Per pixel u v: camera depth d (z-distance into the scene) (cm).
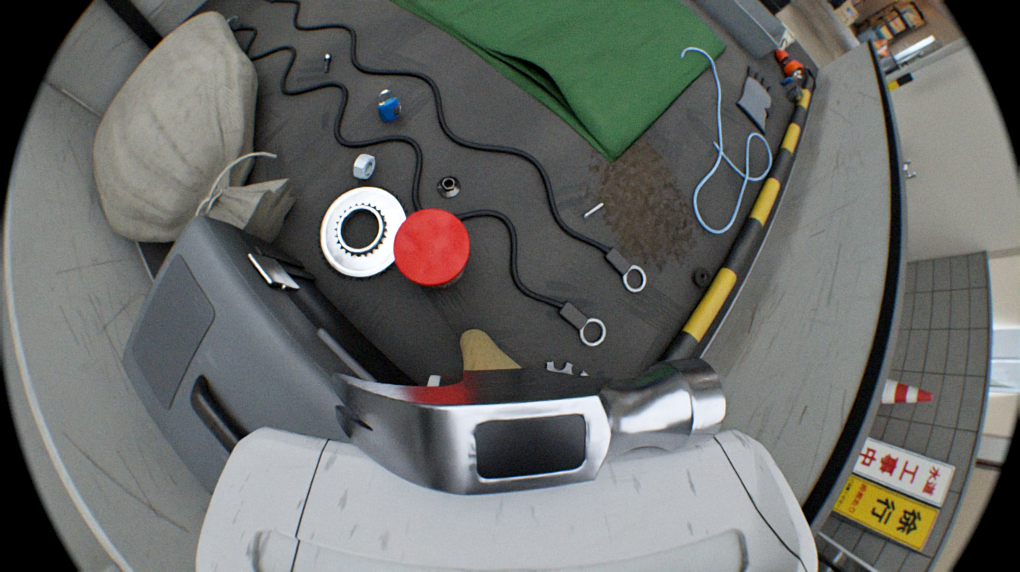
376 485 7.8
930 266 114.6
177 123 21.8
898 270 18.9
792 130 51.5
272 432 8.7
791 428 23.3
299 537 5.8
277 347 19.0
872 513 73.8
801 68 53.1
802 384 25.5
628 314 43.1
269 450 8.0
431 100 40.0
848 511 89.3
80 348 11.7
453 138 39.5
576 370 41.3
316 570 5.2
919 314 114.8
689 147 47.3
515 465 6.8
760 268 46.3
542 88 42.9
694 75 49.2
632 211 44.1
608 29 46.1
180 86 20.3
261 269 22.0
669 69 47.8
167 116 20.5
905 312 130.3
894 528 53.8
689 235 45.9
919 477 57.4
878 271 22.2
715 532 6.3
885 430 104.4
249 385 18.3
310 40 36.8
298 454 8.2
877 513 70.7
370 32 38.8
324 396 19.5
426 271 29.4
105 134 17.1
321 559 5.6
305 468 7.8
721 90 50.8
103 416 11.5
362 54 38.4
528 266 41.0
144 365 15.6
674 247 45.2
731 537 6.2
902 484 66.4
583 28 44.7
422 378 37.9
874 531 65.3
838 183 36.7
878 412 117.9
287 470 7.5
